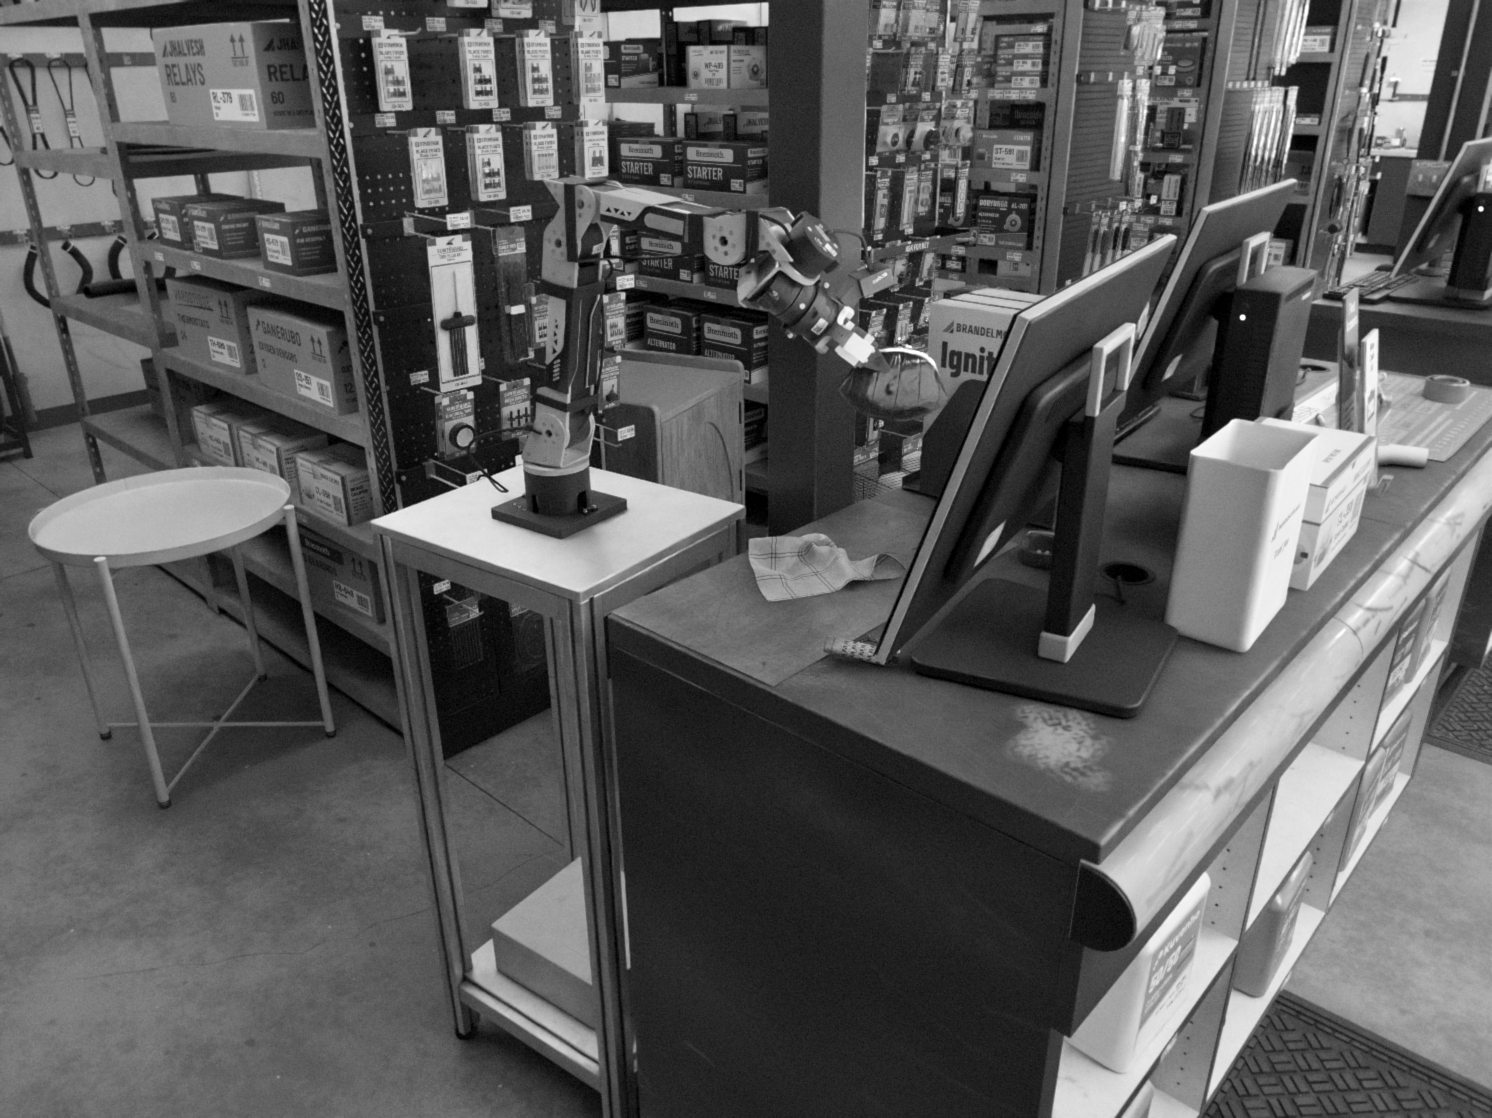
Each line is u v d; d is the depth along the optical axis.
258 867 2.420
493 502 1.657
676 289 3.829
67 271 5.336
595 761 1.476
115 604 2.403
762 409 3.922
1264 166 5.457
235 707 3.033
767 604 1.316
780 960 1.266
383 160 2.249
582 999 1.803
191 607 3.604
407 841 2.498
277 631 3.271
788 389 1.519
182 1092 1.882
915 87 3.212
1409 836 2.477
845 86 1.363
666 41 4.035
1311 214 6.365
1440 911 2.256
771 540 1.397
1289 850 1.727
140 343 3.310
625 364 3.551
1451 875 2.356
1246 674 1.157
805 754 1.128
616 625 1.289
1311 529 1.312
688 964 1.407
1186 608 1.223
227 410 3.231
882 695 1.126
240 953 2.182
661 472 3.076
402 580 1.616
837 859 1.143
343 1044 1.975
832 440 1.540
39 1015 2.039
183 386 3.580
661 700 1.272
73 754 2.828
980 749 1.035
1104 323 1.099
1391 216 9.808
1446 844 2.450
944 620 1.243
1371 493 1.640
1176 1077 1.695
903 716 1.089
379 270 2.308
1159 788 0.984
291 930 2.240
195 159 3.180
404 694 1.701
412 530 1.560
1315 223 6.362
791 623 1.271
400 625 1.637
